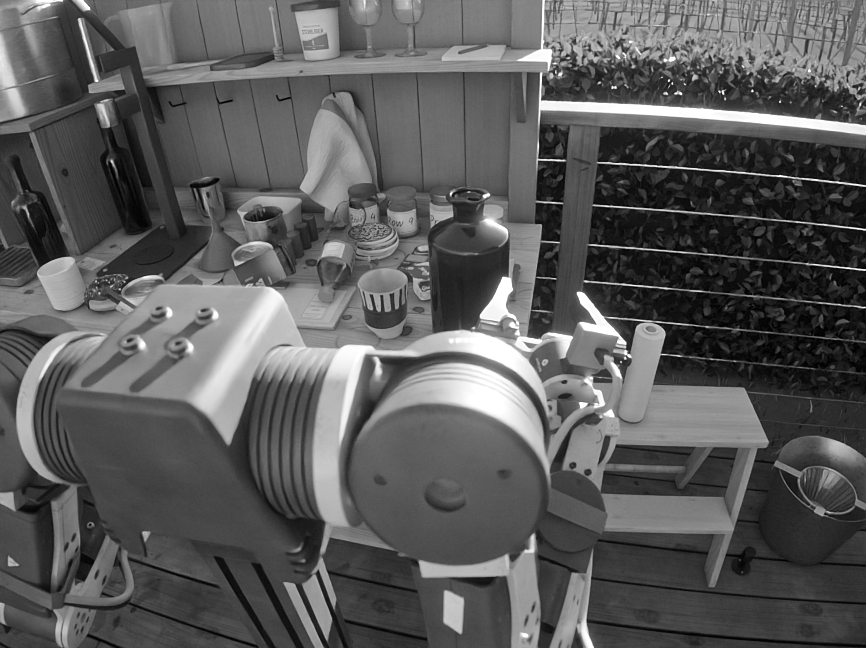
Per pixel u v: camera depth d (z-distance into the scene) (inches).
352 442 11.29
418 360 11.85
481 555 10.56
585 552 15.65
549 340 20.89
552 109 45.64
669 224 73.75
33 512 14.00
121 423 9.82
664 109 44.97
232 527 11.38
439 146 47.96
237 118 50.91
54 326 13.86
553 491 15.80
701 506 50.61
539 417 11.41
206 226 51.80
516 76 37.59
